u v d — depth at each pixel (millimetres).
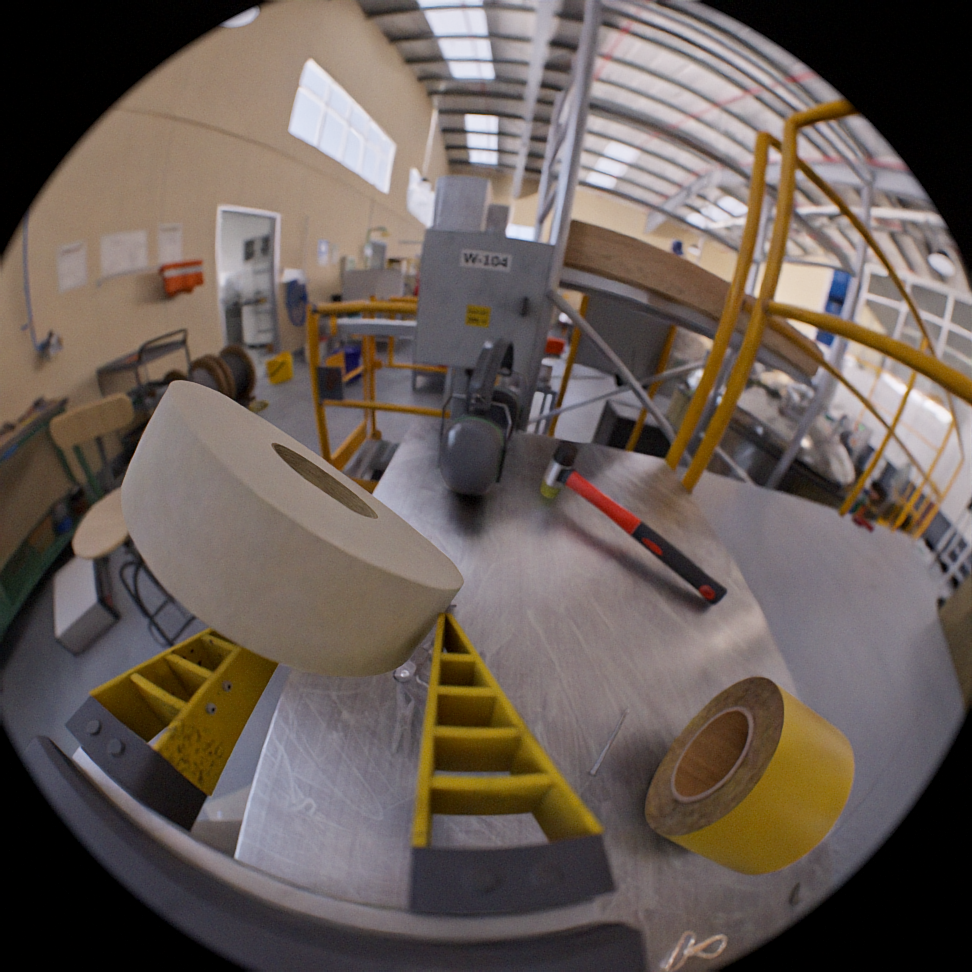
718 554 405
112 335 968
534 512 432
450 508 414
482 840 124
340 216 3478
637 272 632
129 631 633
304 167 2121
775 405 1618
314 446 1929
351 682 213
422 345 604
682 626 295
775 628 368
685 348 4389
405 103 3065
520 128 4781
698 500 686
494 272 504
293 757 148
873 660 250
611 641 278
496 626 282
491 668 246
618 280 671
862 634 317
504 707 58
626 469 581
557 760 180
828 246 349
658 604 320
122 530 482
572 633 283
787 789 55
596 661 259
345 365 2763
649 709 216
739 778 82
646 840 113
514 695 227
